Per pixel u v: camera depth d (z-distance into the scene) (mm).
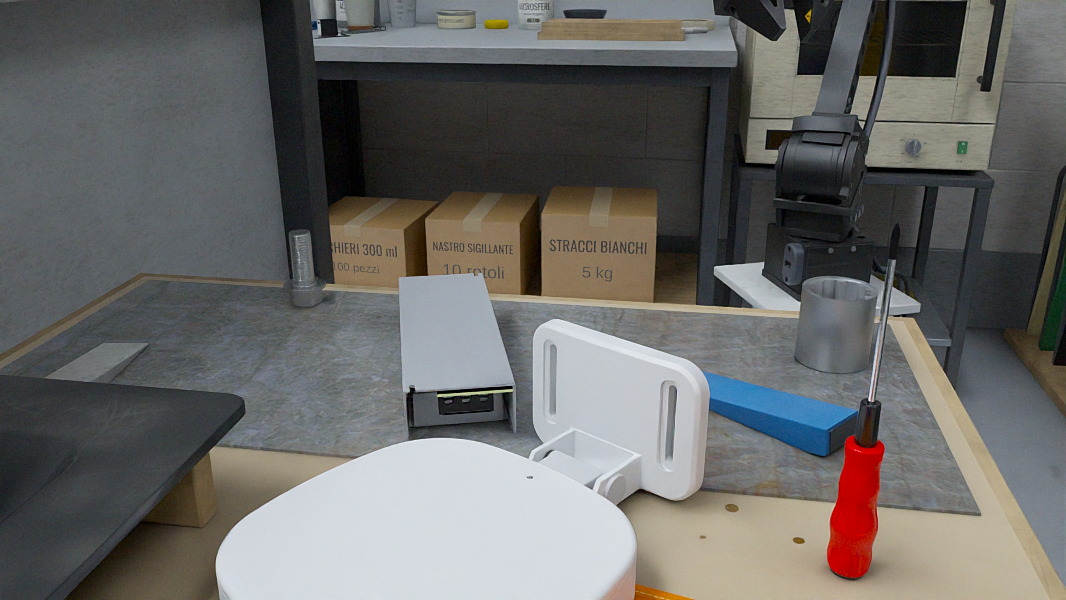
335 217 2563
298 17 1088
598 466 463
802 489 451
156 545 415
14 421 418
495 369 503
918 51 2462
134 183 857
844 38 1026
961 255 2765
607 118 2806
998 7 1967
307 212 1167
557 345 462
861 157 996
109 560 405
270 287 725
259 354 605
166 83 899
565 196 2530
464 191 2973
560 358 463
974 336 2775
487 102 2855
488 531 376
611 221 2352
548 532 375
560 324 462
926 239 2657
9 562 321
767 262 1106
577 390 460
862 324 562
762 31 645
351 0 2420
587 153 2856
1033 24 2507
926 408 529
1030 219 2692
